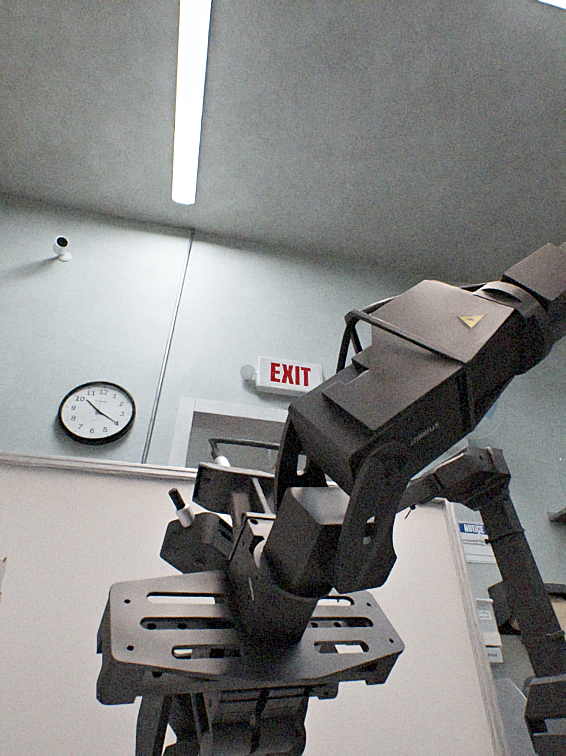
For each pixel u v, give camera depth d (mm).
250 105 2384
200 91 2268
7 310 2267
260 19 2106
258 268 2868
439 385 191
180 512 343
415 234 2968
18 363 2106
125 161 2610
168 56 2218
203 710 253
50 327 2263
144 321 2415
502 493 621
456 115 2418
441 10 2078
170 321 2454
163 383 2213
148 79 2294
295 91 2333
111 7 2074
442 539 1089
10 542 908
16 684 781
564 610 1808
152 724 310
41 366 2123
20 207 2726
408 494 551
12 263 2454
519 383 2763
